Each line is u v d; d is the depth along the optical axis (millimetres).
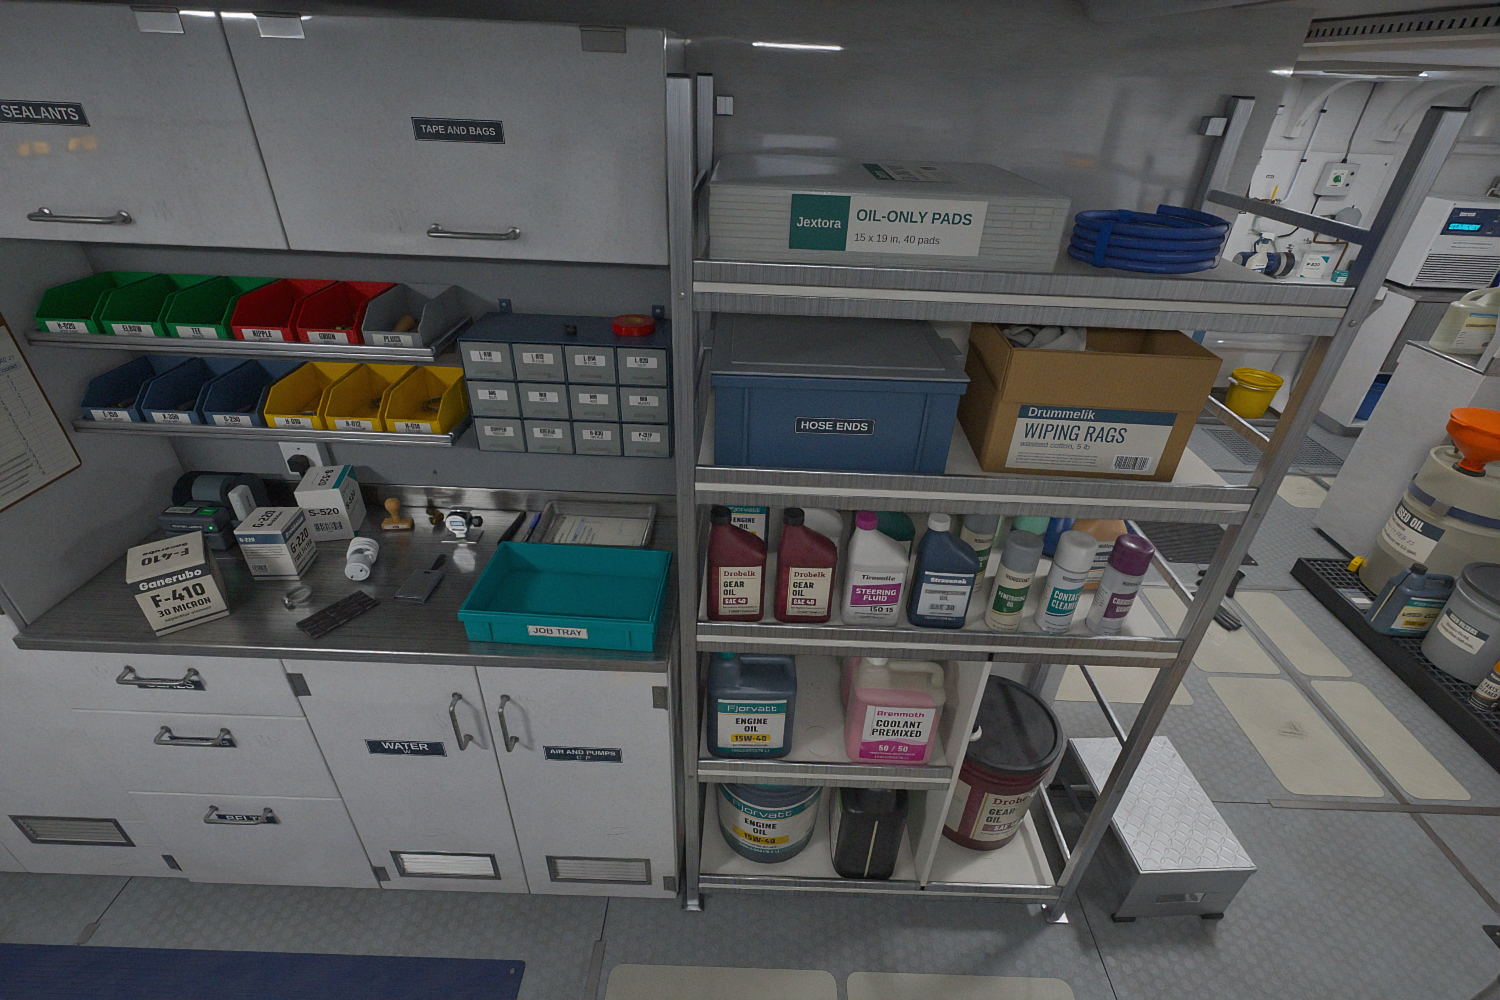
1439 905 1852
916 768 1487
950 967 1678
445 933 1702
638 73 958
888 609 1298
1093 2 1113
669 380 1326
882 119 1246
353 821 1560
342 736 1408
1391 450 3022
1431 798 2132
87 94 981
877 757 1506
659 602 1305
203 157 1021
